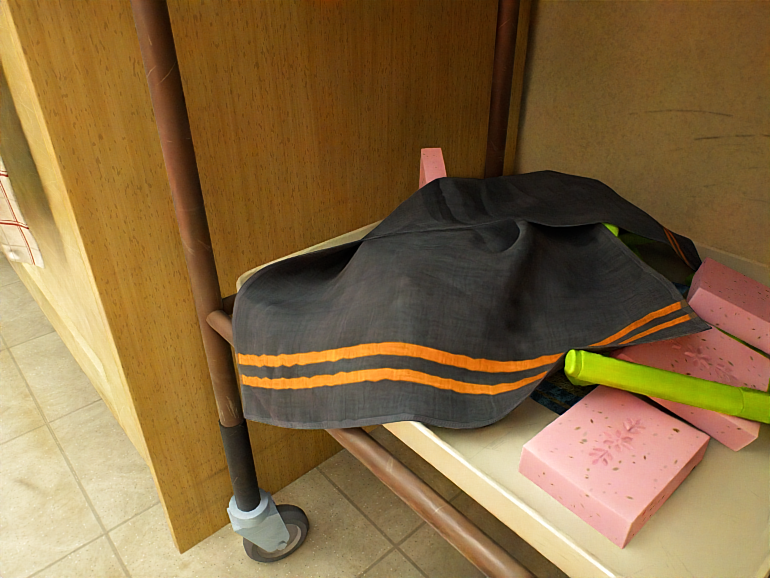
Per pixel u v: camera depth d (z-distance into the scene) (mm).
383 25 575
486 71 705
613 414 326
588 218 459
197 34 456
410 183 690
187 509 646
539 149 804
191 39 455
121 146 450
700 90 623
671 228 701
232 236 550
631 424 322
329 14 529
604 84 701
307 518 707
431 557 661
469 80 691
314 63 538
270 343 405
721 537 280
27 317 1098
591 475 289
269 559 645
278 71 516
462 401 342
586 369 305
